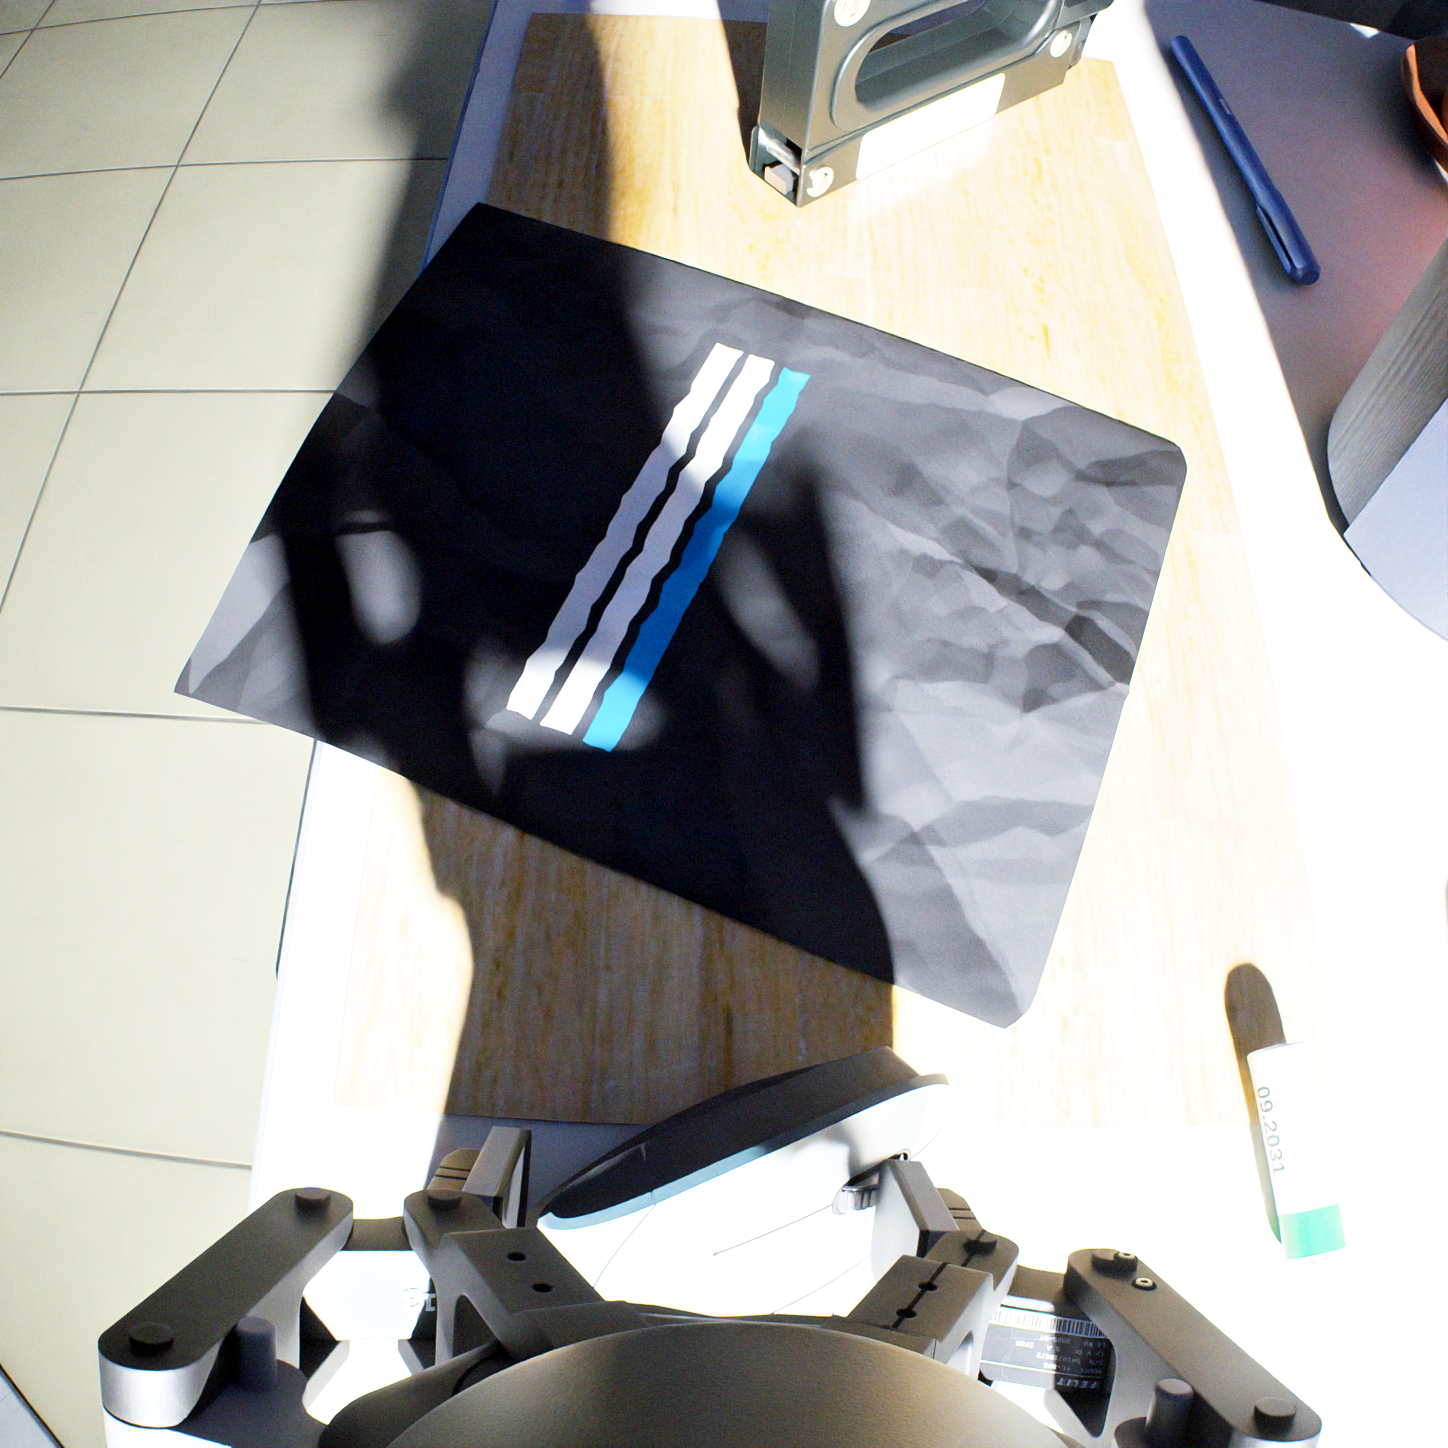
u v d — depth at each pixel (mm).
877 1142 217
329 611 314
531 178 393
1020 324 375
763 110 375
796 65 350
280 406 1272
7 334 1308
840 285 377
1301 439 364
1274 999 280
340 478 334
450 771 292
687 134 408
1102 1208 257
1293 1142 251
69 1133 920
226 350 1306
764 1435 74
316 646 309
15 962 981
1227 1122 266
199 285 1352
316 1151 253
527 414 344
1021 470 346
